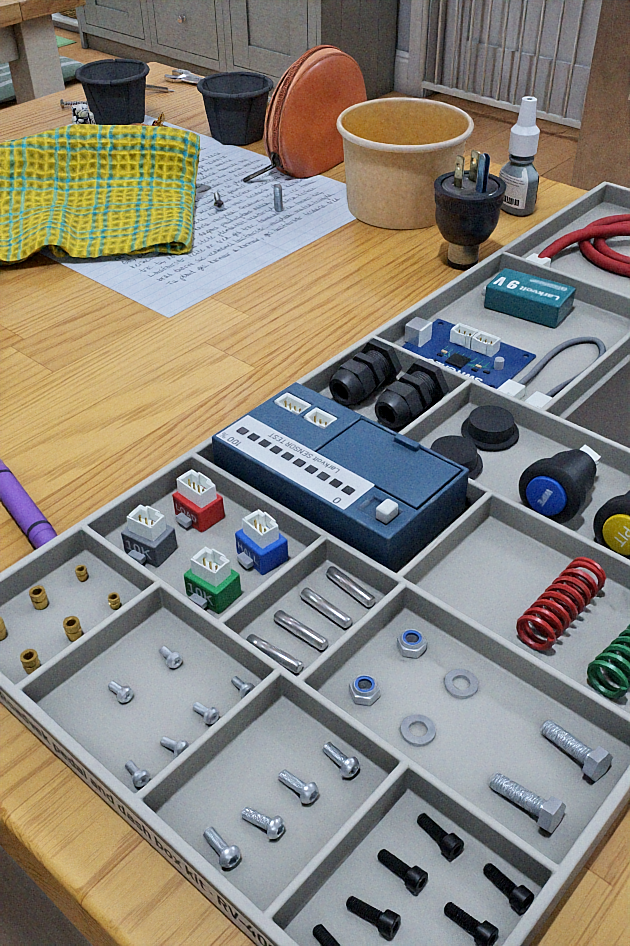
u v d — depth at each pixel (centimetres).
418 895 28.0
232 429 41.6
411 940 27.0
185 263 59.1
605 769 30.8
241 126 72.6
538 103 327.7
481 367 49.0
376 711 33.0
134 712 33.1
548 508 39.4
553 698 33.2
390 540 36.3
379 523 36.8
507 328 52.2
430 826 29.3
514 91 316.3
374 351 47.2
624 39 219.9
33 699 33.2
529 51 321.7
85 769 30.2
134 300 55.6
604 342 51.0
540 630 35.5
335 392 46.7
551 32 313.2
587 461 40.2
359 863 28.8
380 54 339.2
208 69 358.4
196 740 30.7
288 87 65.1
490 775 31.0
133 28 372.2
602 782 30.8
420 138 65.5
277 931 26.0
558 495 38.8
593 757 30.3
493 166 70.2
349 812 30.1
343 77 68.2
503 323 52.6
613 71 225.4
